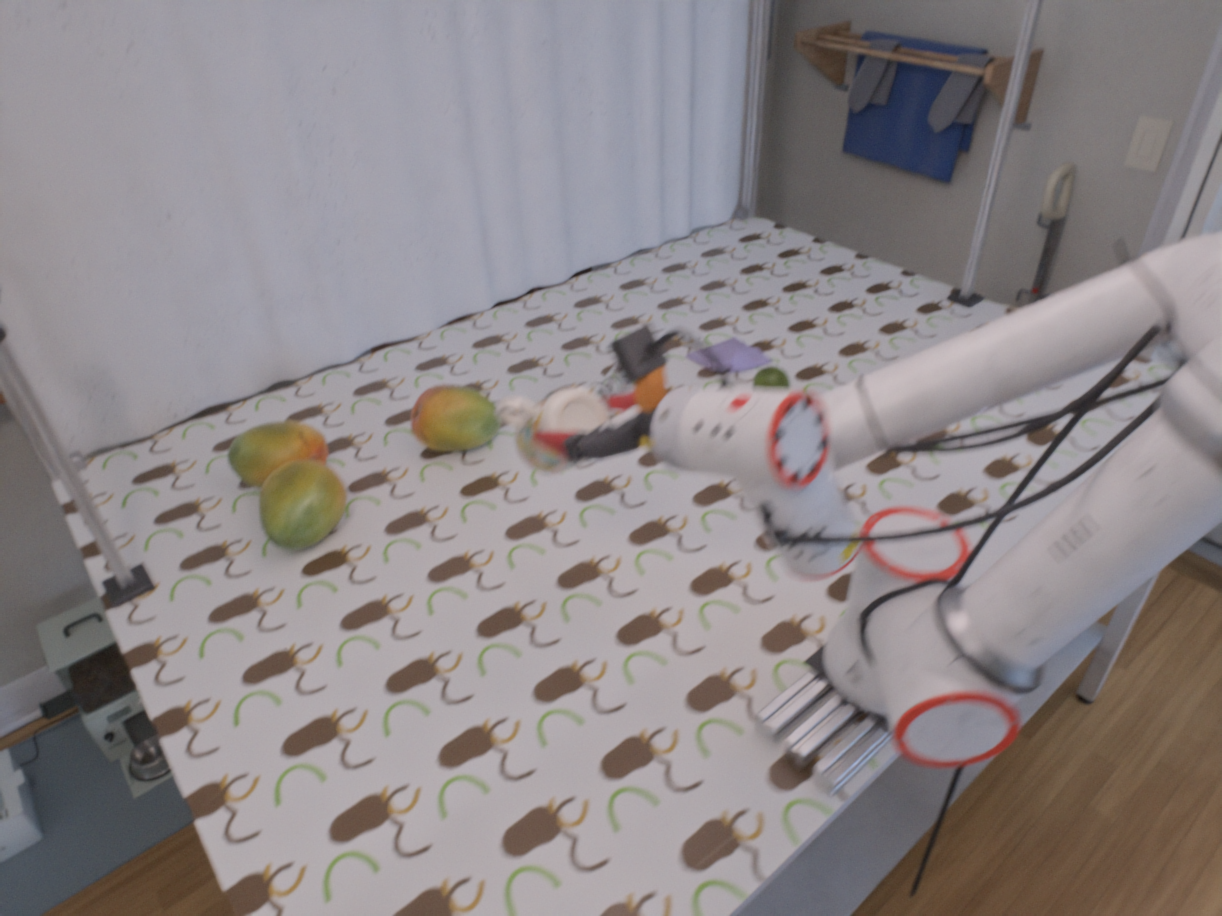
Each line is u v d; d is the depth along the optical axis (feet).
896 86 7.929
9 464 6.042
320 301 5.446
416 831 2.999
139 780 6.444
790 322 6.032
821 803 3.044
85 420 4.865
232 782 3.176
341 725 3.370
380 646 3.698
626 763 3.198
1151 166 6.777
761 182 10.044
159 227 4.658
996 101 7.562
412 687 3.513
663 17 6.225
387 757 3.246
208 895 5.757
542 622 3.786
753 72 6.964
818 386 5.328
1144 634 7.384
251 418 5.207
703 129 7.036
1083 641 6.397
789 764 3.175
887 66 7.742
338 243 5.381
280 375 5.547
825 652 3.401
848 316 6.082
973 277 6.085
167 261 4.771
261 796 3.126
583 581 3.988
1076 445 4.750
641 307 6.287
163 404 5.089
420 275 5.809
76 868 5.920
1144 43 6.490
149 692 3.527
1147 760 6.391
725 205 7.540
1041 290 7.722
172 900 5.735
